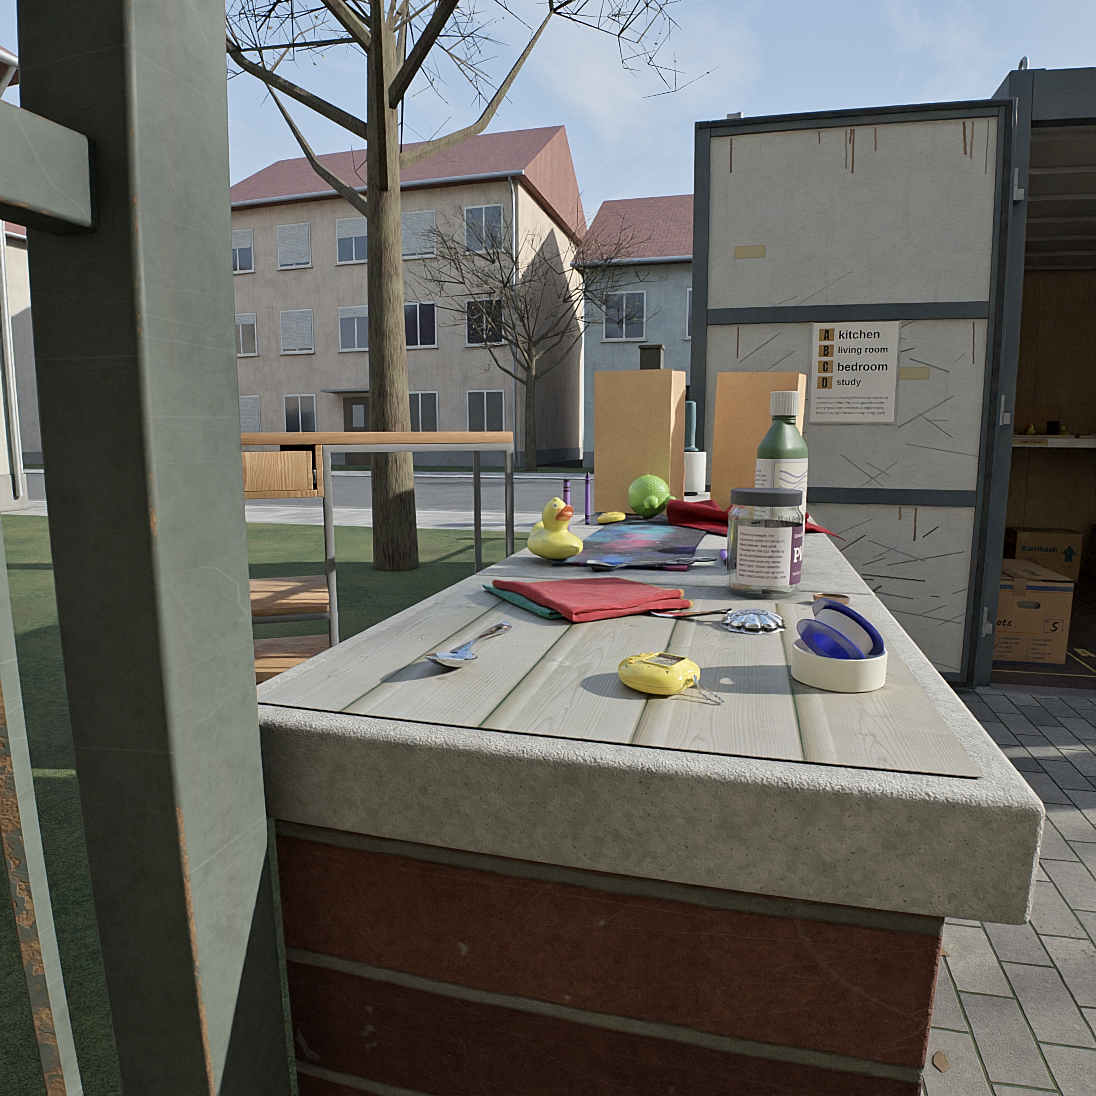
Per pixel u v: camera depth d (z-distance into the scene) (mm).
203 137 304
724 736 365
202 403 313
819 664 429
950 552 2694
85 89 270
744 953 355
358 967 419
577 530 1179
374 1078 428
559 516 852
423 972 407
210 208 311
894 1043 342
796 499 670
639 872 345
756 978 355
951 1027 1161
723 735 366
